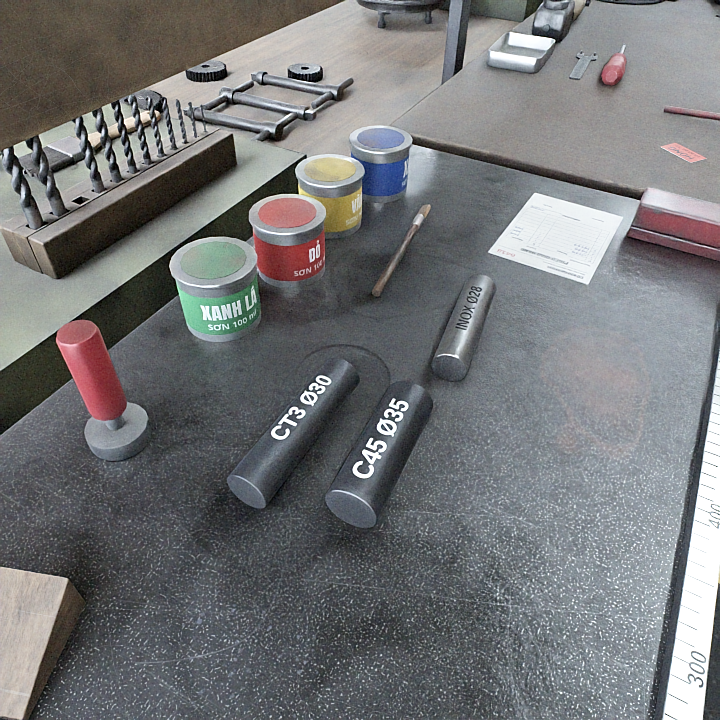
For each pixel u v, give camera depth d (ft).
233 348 1.570
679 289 1.790
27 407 1.612
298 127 2.995
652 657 1.024
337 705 0.962
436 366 1.477
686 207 1.888
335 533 1.185
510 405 1.440
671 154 2.465
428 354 1.566
